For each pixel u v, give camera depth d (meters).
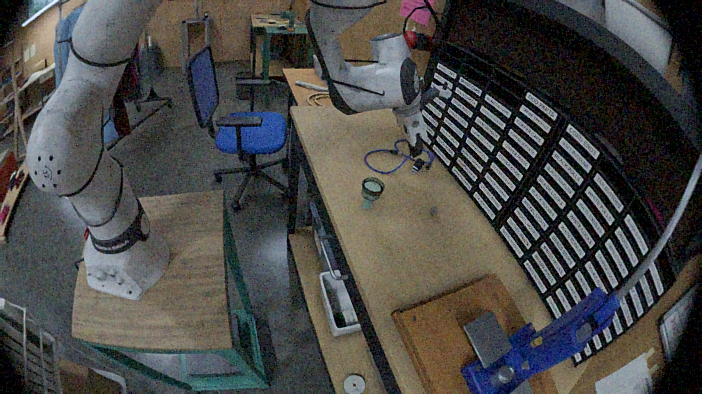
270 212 1.754
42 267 0.891
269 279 1.400
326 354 1.002
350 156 0.789
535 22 0.443
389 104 0.492
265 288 1.355
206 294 0.423
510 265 0.571
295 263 1.339
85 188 0.214
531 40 0.551
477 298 0.451
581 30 0.243
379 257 0.542
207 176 1.899
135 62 1.589
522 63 0.612
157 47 3.139
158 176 1.803
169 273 0.432
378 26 1.392
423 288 0.500
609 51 0.199
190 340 0.353
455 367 0.347
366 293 0.477
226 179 1.910
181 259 0.461
